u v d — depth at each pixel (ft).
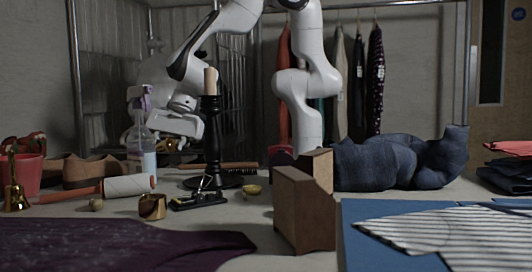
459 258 1.656
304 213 1.809
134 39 7.923
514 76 7.463
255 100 8.179
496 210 2.286
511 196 2.747
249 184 3.304
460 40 7.291
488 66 16.282
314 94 4.503
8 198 2.641
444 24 7.358
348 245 1.855
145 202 2.351
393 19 7.511
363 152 2.892
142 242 1.913
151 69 6.080
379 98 6.013
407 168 2.908
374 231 1.976
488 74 16.316
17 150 3.725
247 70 7.515
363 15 7.601
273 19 7.923
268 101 8.131
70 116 5.977
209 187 3.200
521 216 2.168
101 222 2.228
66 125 5.886
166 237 1.972
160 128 4.253
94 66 6.586
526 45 7.367
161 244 1.881
